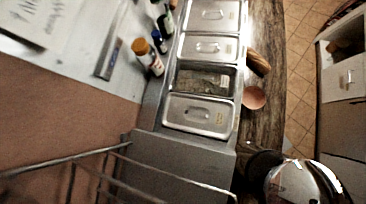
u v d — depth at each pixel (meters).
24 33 0.128
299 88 1.296
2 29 0.121
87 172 0.296
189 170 0.390
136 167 0.437
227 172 0.359
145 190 0.412
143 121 0.509
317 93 1.228
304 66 1.320
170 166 0.408
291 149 1.206
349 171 0.794
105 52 0.270
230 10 0.542
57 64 0.190
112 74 0.329
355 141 0.790
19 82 0.146
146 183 0.416
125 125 0.442
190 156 0.398
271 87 0.630
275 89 0.623
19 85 0.146
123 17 0.289
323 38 1.183
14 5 0.117
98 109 0.304
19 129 0.153
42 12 0.140
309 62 1.310
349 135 0.828
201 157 0.388
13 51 0.133
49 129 0.196
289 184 0.247
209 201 0.355
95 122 0.301
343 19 1.026
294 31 1.426
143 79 0.511
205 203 0.356
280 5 0.698
